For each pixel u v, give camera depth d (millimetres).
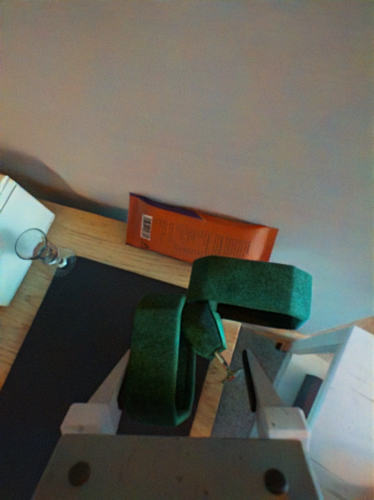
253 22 146
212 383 339
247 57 164
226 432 1041
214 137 235
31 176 464
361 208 254
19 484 329
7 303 409
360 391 437
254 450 87
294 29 143
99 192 429
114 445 91
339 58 148
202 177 297
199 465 84
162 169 309
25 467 334
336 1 127
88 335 379
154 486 80
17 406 360
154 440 92
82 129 290
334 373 451
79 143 317
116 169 344
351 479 401
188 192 336
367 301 467
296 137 206
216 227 350
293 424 101
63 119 285
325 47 146
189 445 90
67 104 260
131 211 399
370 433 417
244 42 157
